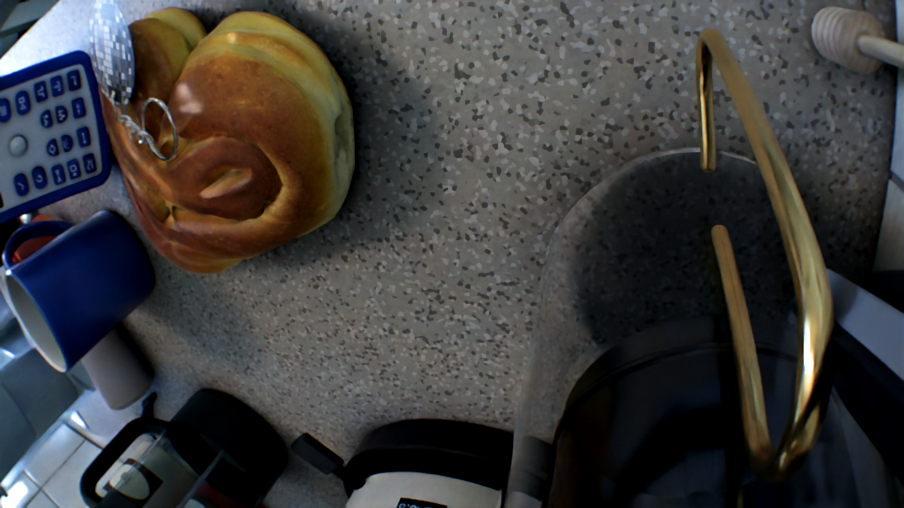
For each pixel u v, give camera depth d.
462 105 0.185
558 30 0.160
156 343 0.358
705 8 0.139
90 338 0.254
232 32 0.167
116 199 0.288
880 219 0.144
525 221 0.200
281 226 0.190
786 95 0.141
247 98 0.160
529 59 0.169
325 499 0.387
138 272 0.291
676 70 0.153
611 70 0.161
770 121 0.148
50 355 0.259
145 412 0.426
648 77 0.158
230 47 0.164
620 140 0.172
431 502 0.235
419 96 0.189
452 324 0.238
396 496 0.244
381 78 0.190
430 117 0.191
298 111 0.165
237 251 0.206
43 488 0.559
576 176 0.184
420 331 0.247
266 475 0.331
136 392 0.356
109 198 0.290
